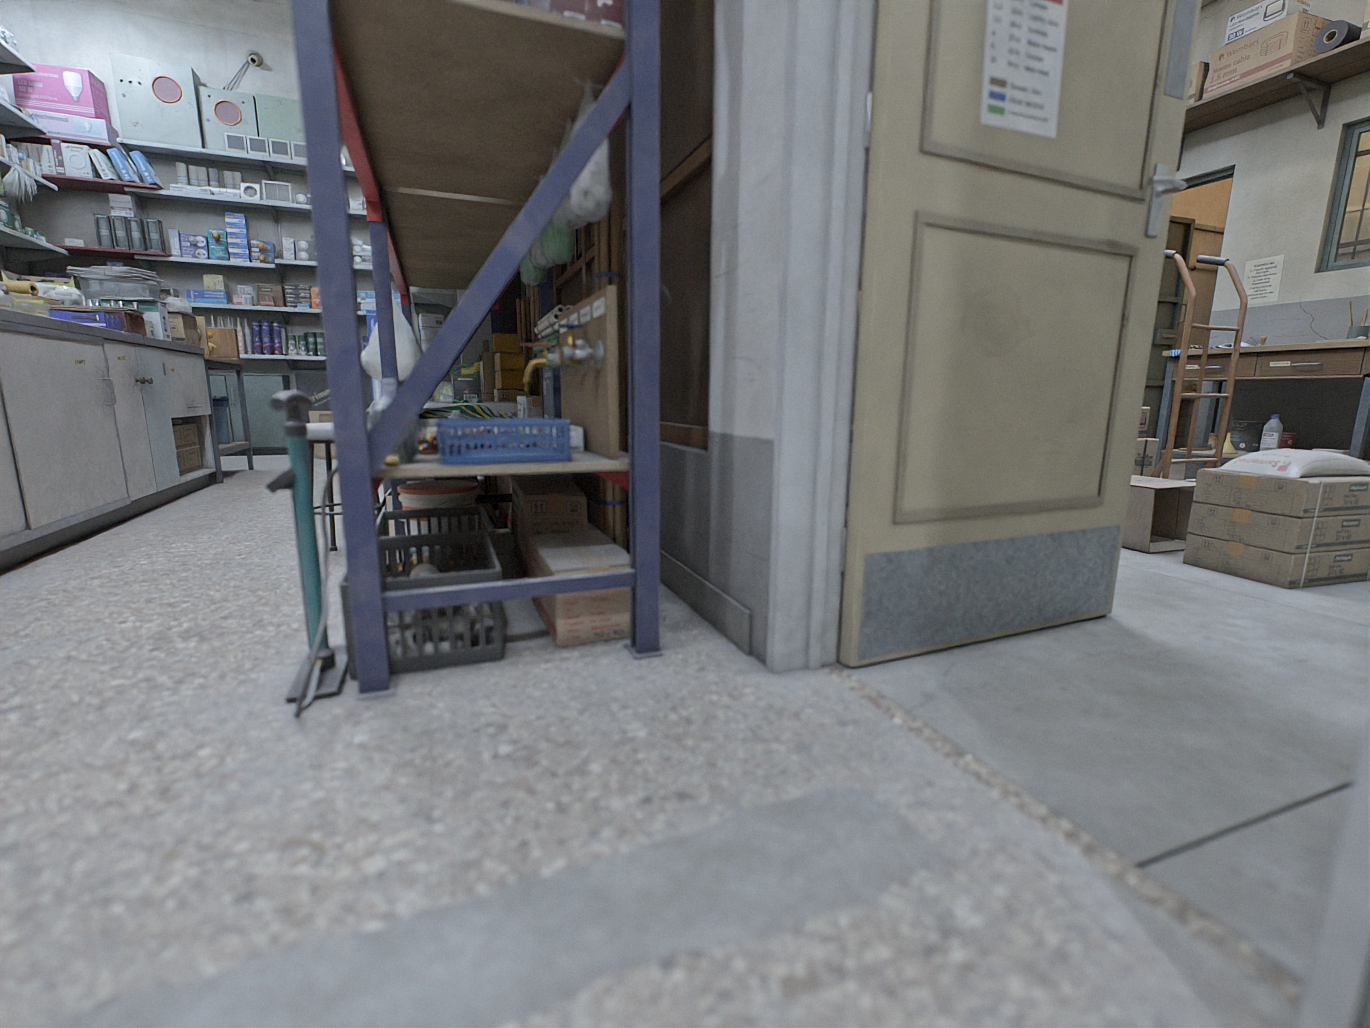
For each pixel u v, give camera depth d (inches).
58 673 50.08
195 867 29.88
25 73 181.90
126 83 190.38
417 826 32.86
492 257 45.13
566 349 53.90
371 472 44.84
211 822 33.00
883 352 47.46
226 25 203.46
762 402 50.08
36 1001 23.27
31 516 81.23
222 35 203.85
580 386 63.45
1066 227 52.95
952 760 39.34
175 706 45.05
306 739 40.96
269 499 131.20
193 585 72.97
